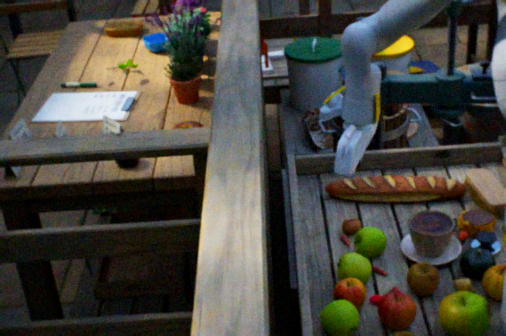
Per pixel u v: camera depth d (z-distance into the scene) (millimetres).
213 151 1430
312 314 1575
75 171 2239
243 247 1163
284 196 2775
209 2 6150
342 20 3530
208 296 1069
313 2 5978
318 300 1612
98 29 3292
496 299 1562
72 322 2180
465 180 1940
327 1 3478
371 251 1694
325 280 1667
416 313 1557
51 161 1911
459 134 3201
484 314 1438
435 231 1667
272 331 1931
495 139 3131
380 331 1519
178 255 2781
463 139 3195
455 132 3216
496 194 1829
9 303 3041
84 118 2530
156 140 1928
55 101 2663
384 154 2029
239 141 1457
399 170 2044
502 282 1536
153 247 2055
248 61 1795
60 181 2194
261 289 1075
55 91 2751
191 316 2172
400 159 2037
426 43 5094
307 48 3273
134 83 2765
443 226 1681
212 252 1158
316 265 1714
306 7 5144
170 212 2959
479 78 2111
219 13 3367
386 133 2353
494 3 3493
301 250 1671
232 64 1786
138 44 3125
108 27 3200
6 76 5088
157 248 2057
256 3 2166
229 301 1057
